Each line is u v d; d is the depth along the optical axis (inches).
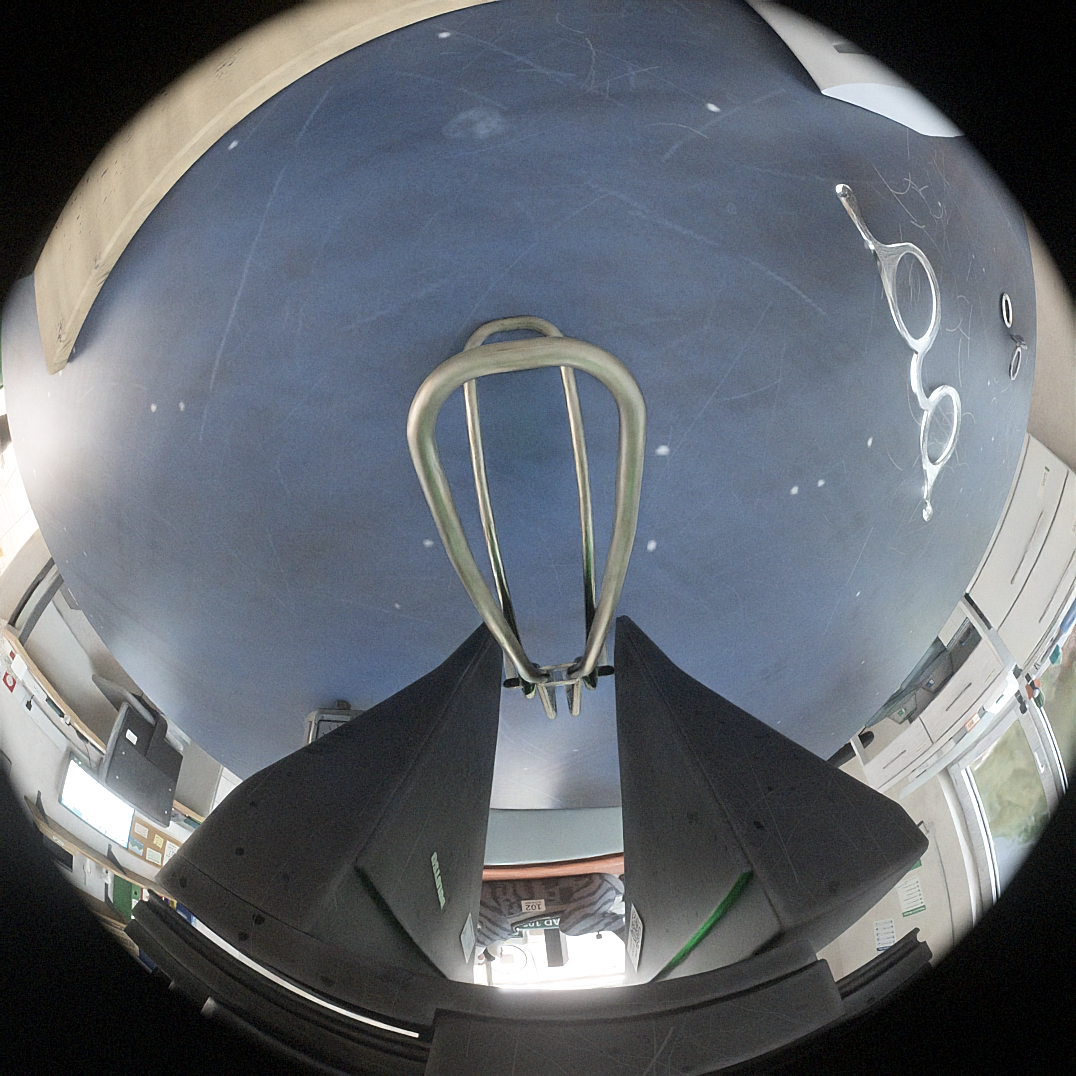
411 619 4.16
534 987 37.50
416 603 4.02
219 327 2.14
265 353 2.39
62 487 2.36
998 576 17.93
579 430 2.75
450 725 1.97
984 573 20.31
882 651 6.37
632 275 2.39
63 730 18.52
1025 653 11.90
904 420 3.09
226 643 4.31
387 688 4.92
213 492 3.02
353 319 2.39
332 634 4.24
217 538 3.32
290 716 5.46
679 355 2.77
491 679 2.99
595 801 8.69
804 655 5.57
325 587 3.82
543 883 17.81
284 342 2.38
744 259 2.26
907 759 29.38
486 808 2.63
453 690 2.21
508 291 2.42
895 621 5.68
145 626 4.10
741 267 2.31
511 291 2.43
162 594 3.72
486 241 2.18
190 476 2.87
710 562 4.03
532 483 3.34
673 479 3.42
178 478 2.85
